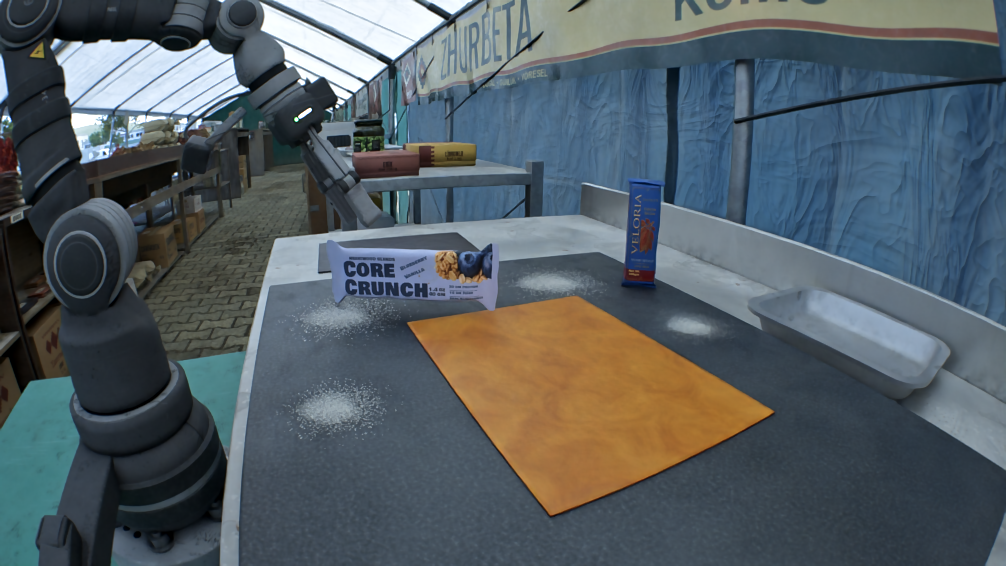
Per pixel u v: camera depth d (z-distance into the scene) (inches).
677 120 42.87
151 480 9.32
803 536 6.56
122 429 8.90
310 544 6.81
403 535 7.28
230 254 154.22
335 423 10.32
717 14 29.78
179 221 167.52
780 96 30.71
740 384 12.03
